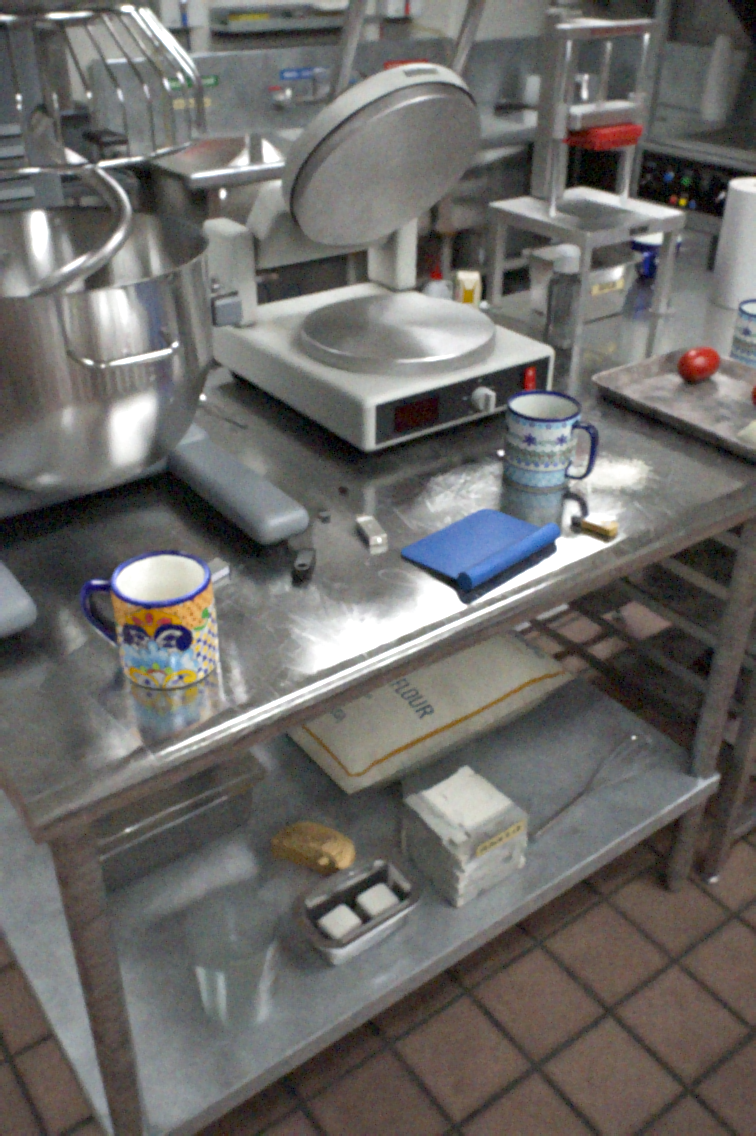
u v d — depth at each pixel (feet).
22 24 2.747
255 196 9.963
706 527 4.051
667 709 6.067
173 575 3.197
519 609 3.545
